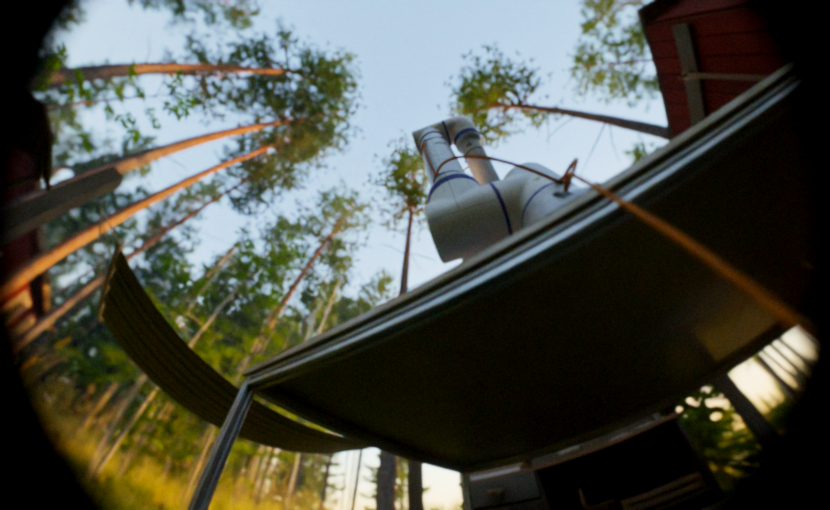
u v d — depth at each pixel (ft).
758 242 1.185
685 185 0.989
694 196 1.019
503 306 1.388
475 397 2.000
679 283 1.352
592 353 1.715
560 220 1.101
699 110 3.156
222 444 1.336
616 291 1.358
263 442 4.054
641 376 2.056
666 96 3.768
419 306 1.321
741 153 0.875
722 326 1.720
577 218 1.056
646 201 0.933
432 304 1.240
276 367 1.695
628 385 2.140
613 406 2.441
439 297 1.284
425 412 2.155
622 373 1.963
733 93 2.422
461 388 1.898
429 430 2.439
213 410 3.290
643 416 2.613
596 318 1.484
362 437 2.402
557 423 2.552
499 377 1.821
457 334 1.513
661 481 2.847
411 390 1.904
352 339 1.412
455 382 1.840
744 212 1.059
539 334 1.541
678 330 1.659
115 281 2.512
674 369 2.080
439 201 1.911
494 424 2.402
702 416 4.718
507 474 3.656
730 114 0.784
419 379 1.805
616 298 1.392
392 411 2.141
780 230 1.129
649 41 3.333
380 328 1.339
